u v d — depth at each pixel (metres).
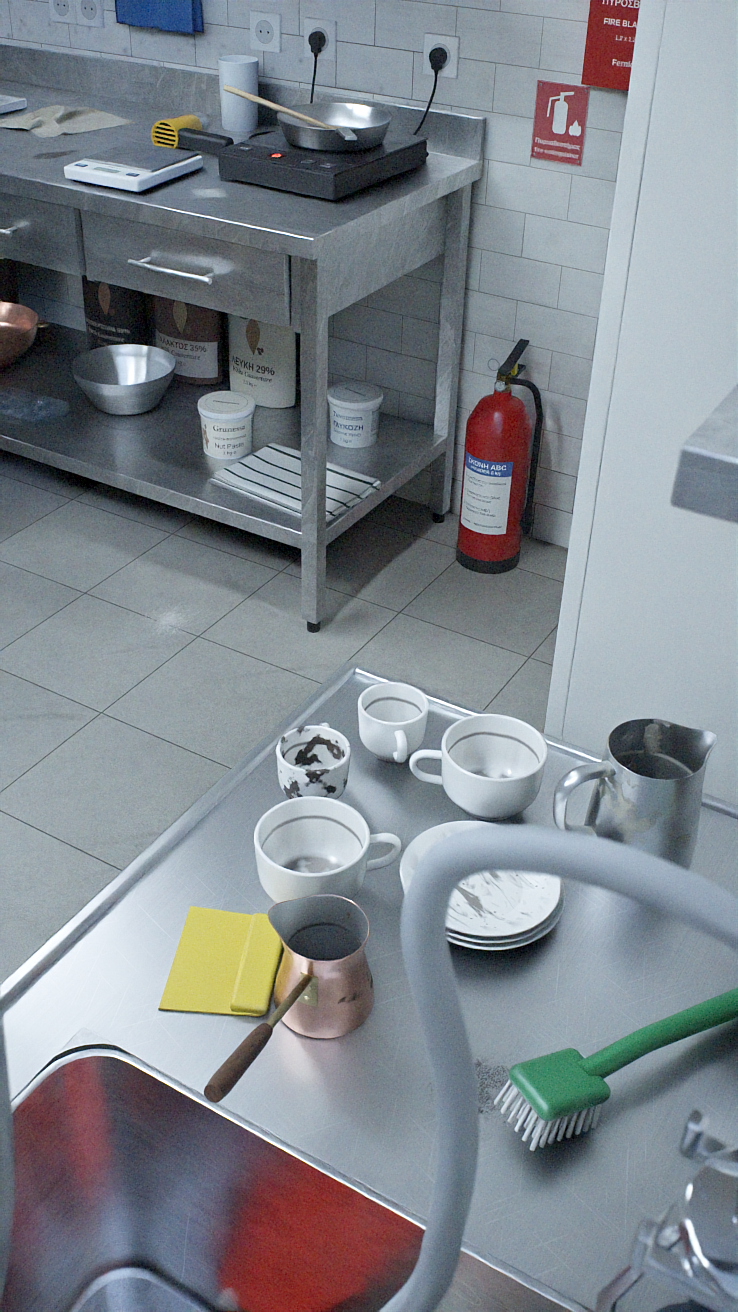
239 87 2.926
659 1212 0.792
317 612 2.855
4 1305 0.900
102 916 0.982
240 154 2.582
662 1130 0.840
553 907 0.961
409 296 3.109
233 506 2.852
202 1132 0.867
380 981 0.937
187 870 1.024
